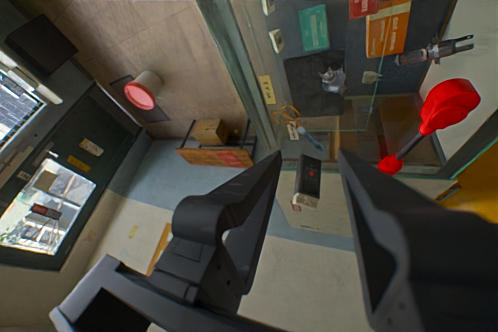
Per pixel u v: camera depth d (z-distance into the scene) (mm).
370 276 61
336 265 1184
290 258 1327
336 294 1090
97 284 57
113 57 1741
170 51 1510
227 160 1891
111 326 56
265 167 97
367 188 62
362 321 960
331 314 1039
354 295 1049
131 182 2597
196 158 2095
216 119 2111
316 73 507
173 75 1738
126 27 1412
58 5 1372
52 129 1791
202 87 1768
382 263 62
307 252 1305
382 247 65
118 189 2448
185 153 2082
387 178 64
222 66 1500
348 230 1118
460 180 624
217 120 2093
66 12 1415
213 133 2007
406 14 425
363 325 948
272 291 1243
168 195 2176
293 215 1156
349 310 1016
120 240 2056
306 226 1301
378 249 65
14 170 1487
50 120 1741
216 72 1570
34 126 1570
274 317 1145
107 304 56
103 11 1332
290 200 942
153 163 2644
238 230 94
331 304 1070
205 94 1838
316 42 583
